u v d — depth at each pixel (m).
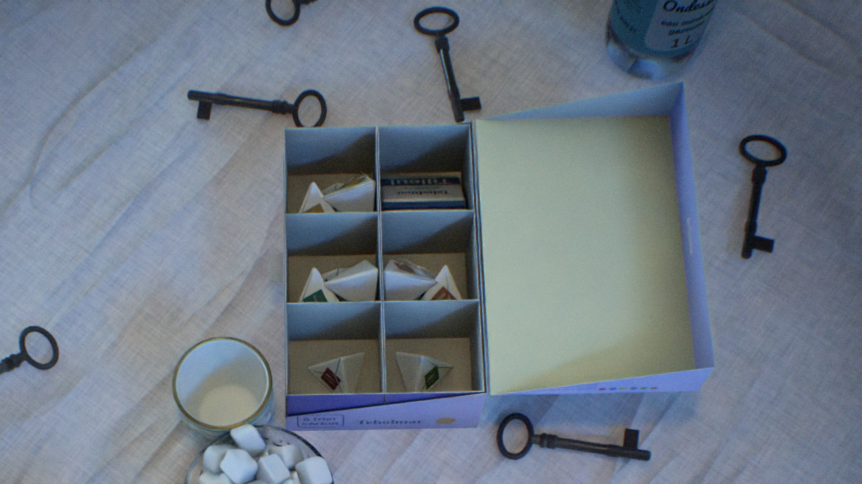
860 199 1.006
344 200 0.957
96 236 1.007
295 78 1.044
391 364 0.970
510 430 0.957
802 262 0.992
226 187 1.017
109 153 1.027
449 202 0.959
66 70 1.043
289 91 1.041
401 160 0.997
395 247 0.984
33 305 0.991
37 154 1.025
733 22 1.054
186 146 1.028
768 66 1.042
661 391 0.886
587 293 0.908
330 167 1.005
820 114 1.028
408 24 1.057
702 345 0.872
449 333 0.967
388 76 1.044
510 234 0.923
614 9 0.994
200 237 1.005
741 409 0.959
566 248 0.919
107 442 0.959
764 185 1.011
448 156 0.992
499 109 1.034
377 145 0.955
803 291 0.985
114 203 1.015
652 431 0.955
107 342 0.981
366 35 1.055
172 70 1.048
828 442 0.950
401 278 0.929
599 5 1.060
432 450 0.954
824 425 0.954
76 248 1.004
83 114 1.036
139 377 0.973
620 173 0.935
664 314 0.903
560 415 0.960
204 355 0.921
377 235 0.951
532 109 0.938
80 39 1.050
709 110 1.031
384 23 1.058
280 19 1.053
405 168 1.008
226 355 0.928
